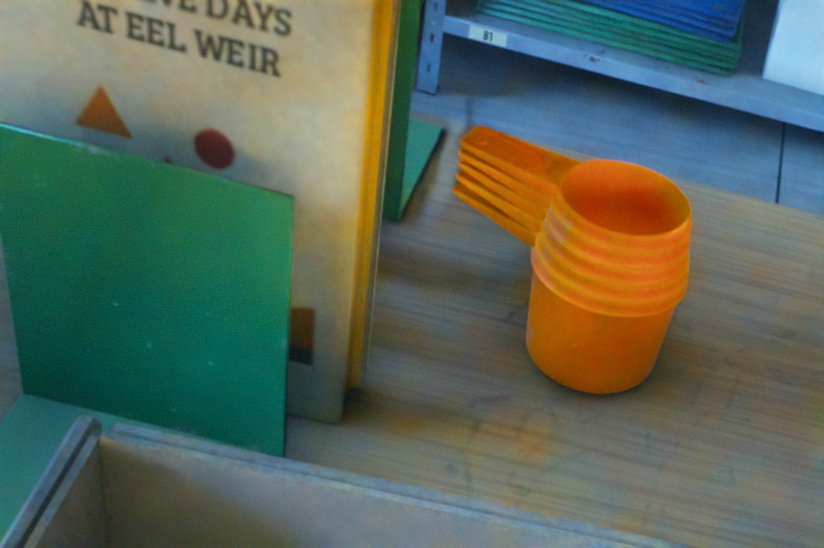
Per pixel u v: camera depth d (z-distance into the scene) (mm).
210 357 580
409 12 681
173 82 528
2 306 650
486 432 660
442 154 829
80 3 510
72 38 520
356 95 522
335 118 530
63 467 427
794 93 2563
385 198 758
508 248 774
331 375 620
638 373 692
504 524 451
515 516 455
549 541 454
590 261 635
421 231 767
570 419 681
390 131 729
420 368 684
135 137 547
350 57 512
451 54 2716
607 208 685
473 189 676
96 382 598
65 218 540
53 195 533
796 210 873
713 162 2637
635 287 642
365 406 655
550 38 2507
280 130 537
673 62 2543
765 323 776
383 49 537
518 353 709
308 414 638
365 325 635
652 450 677
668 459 675
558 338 671
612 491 650
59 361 592
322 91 523
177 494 454
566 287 647
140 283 558
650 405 702
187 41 515
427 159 817
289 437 629
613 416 689
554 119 2622
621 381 688
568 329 663
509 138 665
